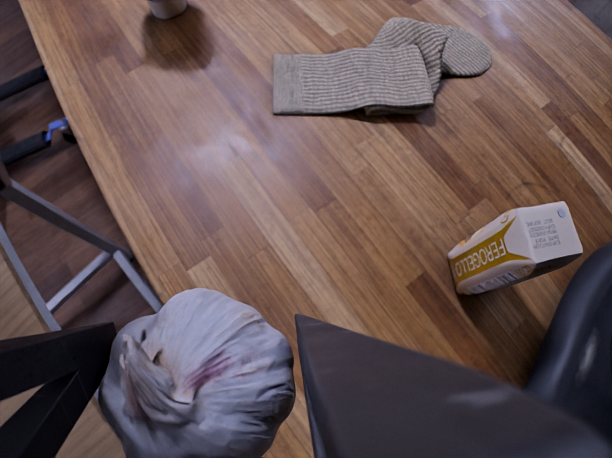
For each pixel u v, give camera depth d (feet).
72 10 1.222
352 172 0.998
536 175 1.006
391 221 0.955
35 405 0.226
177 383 0.227
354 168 1.002
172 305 0.272
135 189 0.979
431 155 1.018
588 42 1.207
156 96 1.076
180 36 1.156
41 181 4.286
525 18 1.227
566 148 1.039
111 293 3.864
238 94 1.077
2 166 0.196
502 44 1.171
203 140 1.026
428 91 1.011
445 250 0.932
